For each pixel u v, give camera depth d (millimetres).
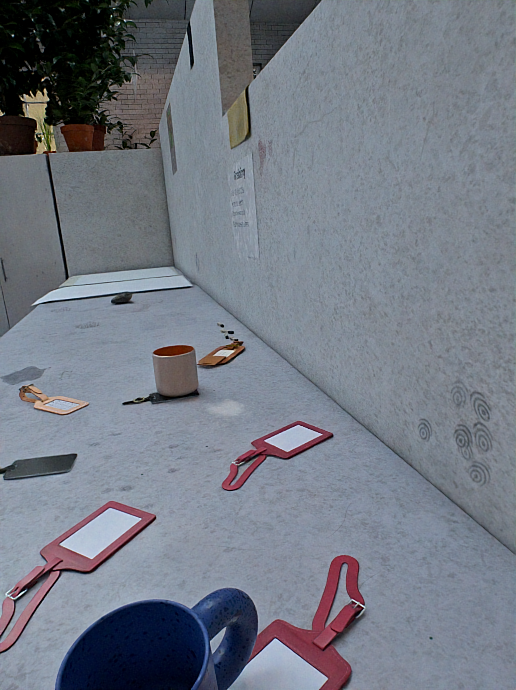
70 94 3326
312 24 686
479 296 427
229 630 313
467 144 415
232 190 1343
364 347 668
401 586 396
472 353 447
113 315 1745
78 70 3338
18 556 467
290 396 836
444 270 471
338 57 624
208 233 1860
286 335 1026
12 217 3275
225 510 520
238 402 826
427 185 478
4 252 3312
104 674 285
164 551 461
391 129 527
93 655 279
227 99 1336
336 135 662
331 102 663
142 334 1402
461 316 455
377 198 578
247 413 777
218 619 287
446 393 495
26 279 3390
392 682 314
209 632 281
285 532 476
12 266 3346
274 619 373
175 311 1731
